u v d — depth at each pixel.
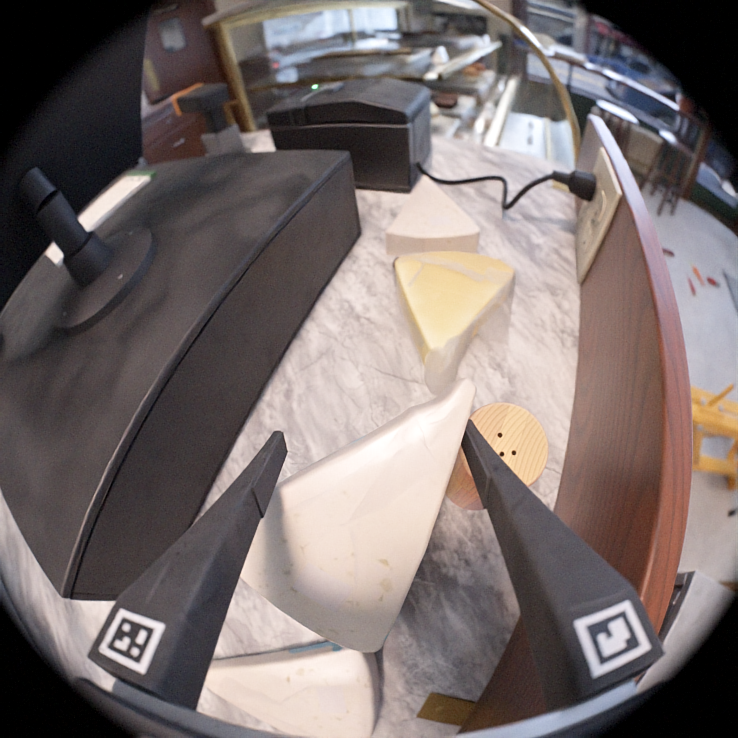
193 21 1.473
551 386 0.253
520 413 0.161
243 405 0.251
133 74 0.147
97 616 0.181
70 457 0.145
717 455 0.931
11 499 0.131
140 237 0.226
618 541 0.110
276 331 0.265
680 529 0.083
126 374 0.168
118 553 0.150
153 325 0.184
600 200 0.238
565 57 1.342
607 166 0.220
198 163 0.310
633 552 0.095
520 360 0.267
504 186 0.379
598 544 0.126
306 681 0.143
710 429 0.619
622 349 0.171
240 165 0.283
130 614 0.052
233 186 0.259
